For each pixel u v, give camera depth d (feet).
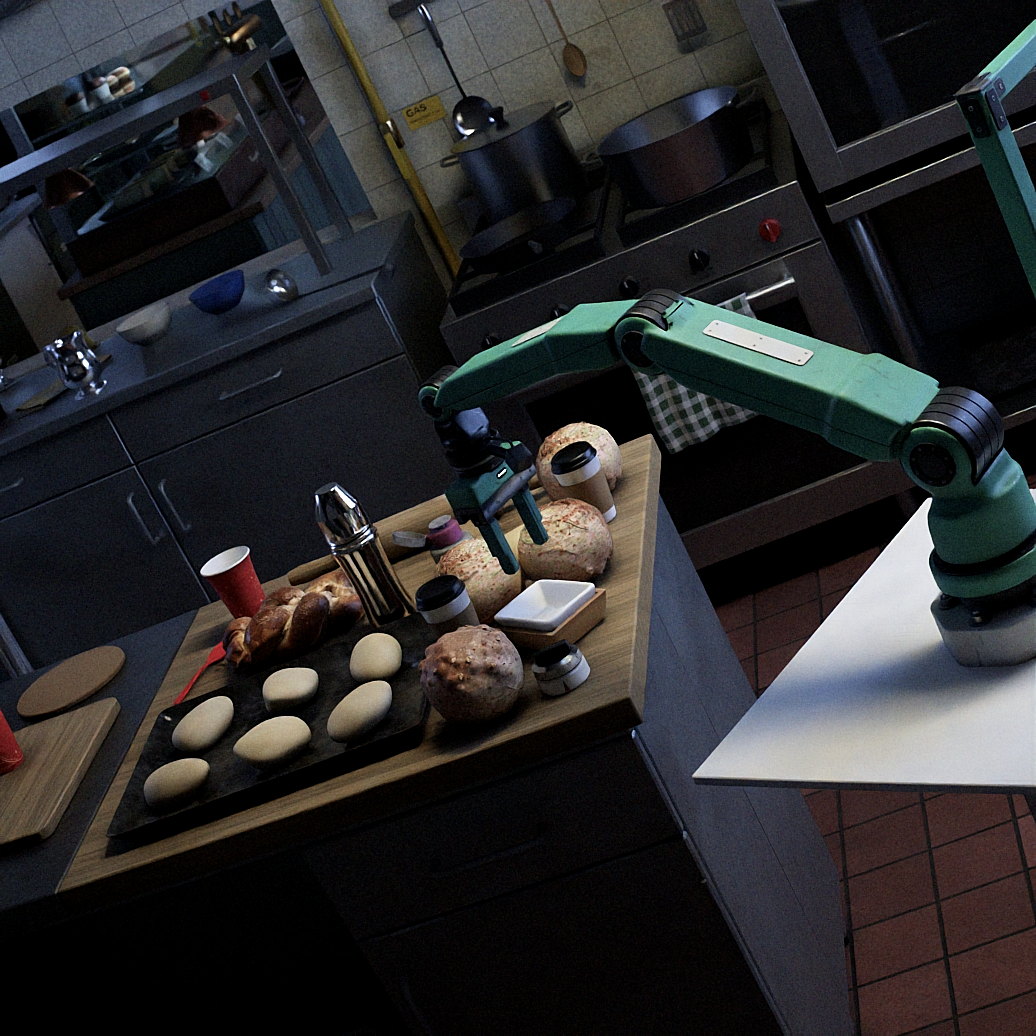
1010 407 13.984
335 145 24.459
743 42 15.325
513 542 8.840
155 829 7.960
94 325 21.077
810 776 6.492
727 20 15.278
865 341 13.784
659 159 13.377
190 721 8.533
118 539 14.935
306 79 28.123
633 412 13.936
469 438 7.812
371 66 15.575
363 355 14.322
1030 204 6.872
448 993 7.973
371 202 15.932
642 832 7.654
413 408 14.428
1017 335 15.071
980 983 9.541
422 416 14.444
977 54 12.935
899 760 6.345
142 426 14.619
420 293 15.288
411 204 15.917
